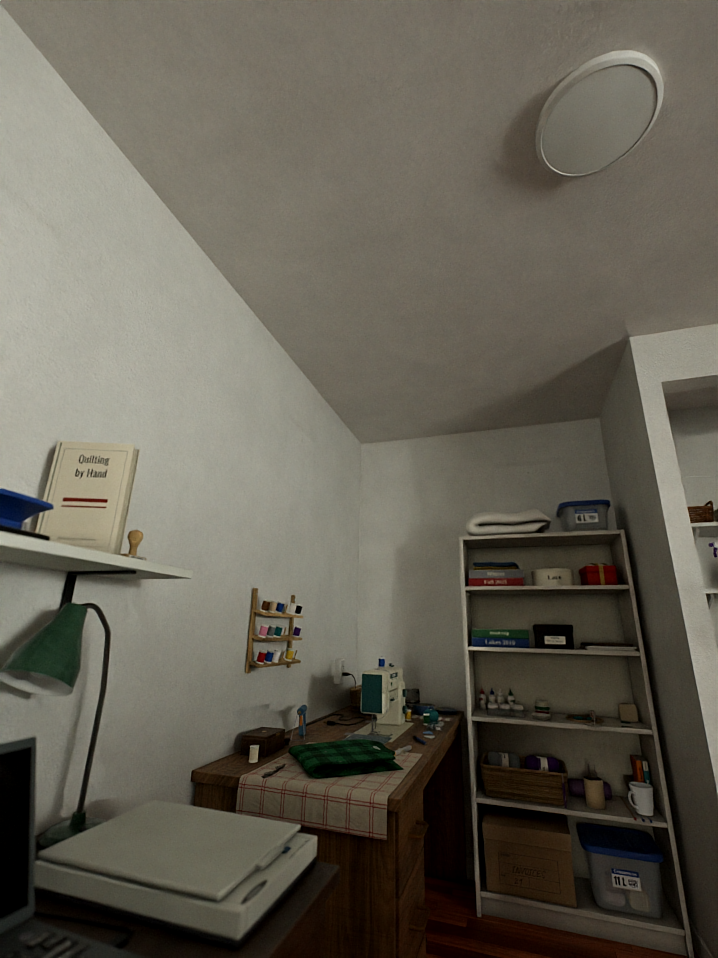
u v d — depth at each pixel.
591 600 2.380
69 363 1.030
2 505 0.751
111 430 1.126
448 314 1.829
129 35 0.989
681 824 1.790
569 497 2.580
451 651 2.531
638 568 2.098
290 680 1.895
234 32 0.980
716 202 1.335
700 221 1.397
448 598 2.622
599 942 1.762
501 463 2.764
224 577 1.519
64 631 0.824
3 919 0.562
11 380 0.904
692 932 1.740
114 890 0.642
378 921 1.054
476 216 1.398
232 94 1.094
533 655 2.388
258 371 1.846
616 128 1.120
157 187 1.329
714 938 1.544
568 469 2.628
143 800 1.129
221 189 1.331
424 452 2.947
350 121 1.146
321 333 1.964
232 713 1.501
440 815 2.265
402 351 2.076
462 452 2.864
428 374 2.255
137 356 1.227
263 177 1.293
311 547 2.200
